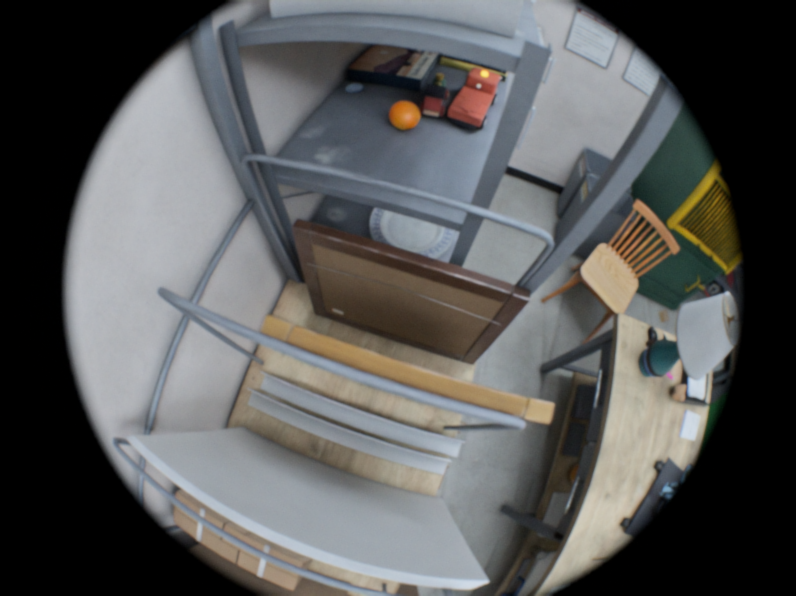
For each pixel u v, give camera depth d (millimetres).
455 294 673
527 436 1782
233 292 732
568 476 1457
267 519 351
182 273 519
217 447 553
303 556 482
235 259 699
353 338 964
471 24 331
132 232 356
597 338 1361
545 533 1003
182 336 561
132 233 357
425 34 308
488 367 1955
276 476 555
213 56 320
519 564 1225
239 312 787
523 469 1692
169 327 512
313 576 256
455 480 1660
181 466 368
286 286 1017
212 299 647
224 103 415
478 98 758
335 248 660
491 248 2308
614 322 1180
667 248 1686
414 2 313
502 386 1910
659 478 810
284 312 981
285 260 890
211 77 348
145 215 376
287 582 436
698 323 692
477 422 1812
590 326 2107
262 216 709
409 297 738
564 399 1885
